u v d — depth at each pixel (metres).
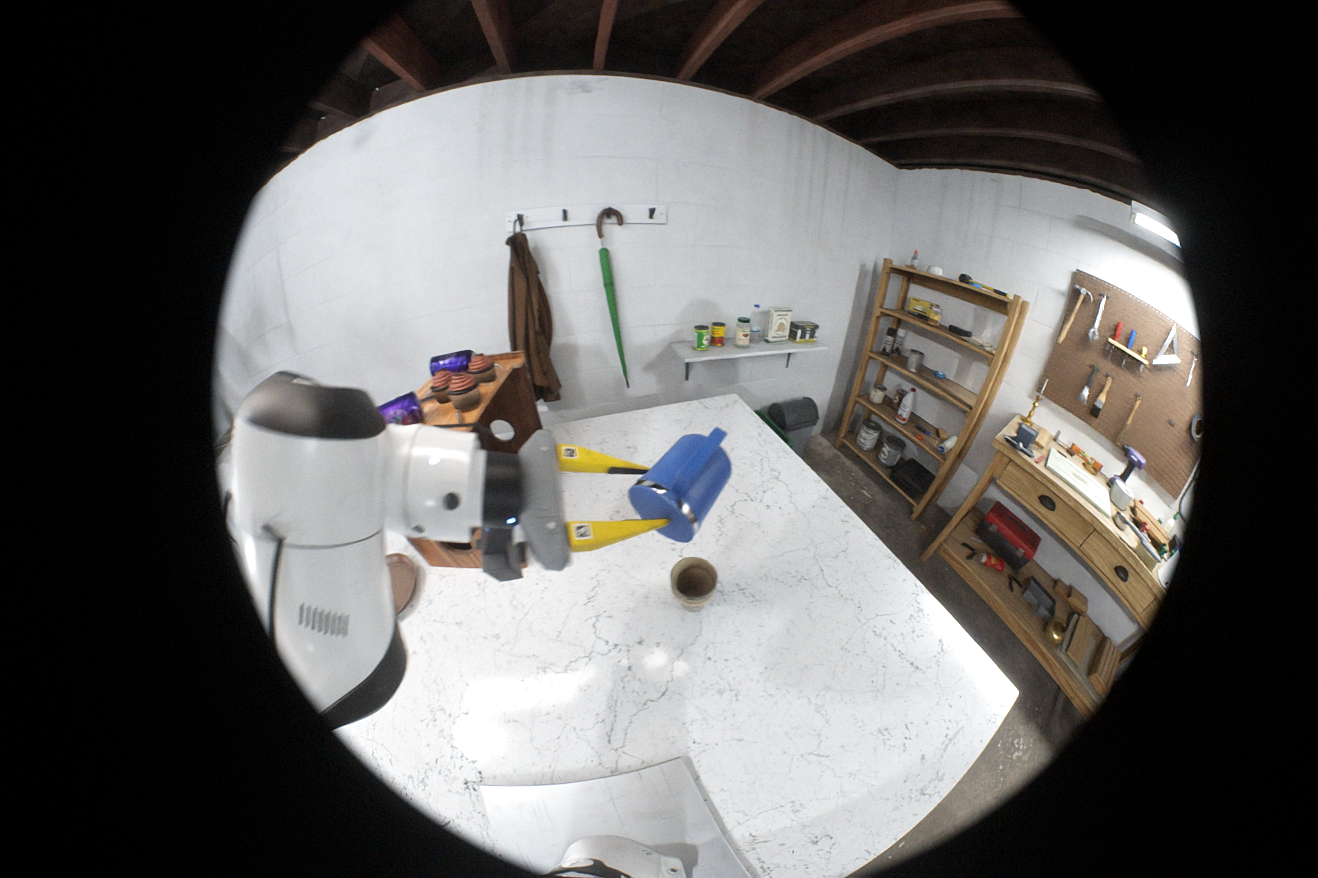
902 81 0.644
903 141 1.315
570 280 1.180
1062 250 0.709
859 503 1.764
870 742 0.231
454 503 0.138
